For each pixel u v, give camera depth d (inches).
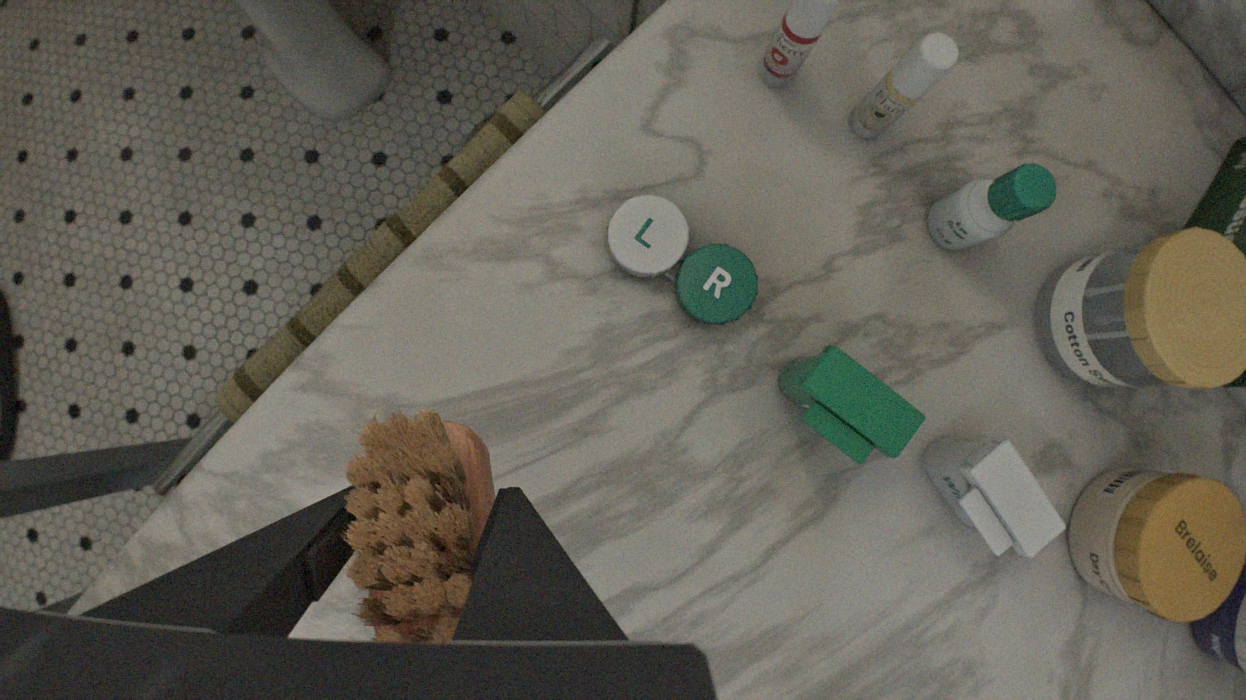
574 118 10.84
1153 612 9.14
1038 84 11.27
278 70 42.29
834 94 11.06
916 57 8.58
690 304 10.17
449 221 10.64
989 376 10.89
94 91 43.98
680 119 10.91
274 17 34.02
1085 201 11.17
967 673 10.57
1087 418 10.93
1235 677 10.79
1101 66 11.36
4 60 43.77
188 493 10.19
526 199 10.72
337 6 45.15
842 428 9.01
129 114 44.01
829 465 10.68
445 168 15.05
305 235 44.08
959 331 10.91
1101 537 9.87
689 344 10.69
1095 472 10.88
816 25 8.97
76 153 43.66
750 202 10.88
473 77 45.25
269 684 2.19
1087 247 11.12
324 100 42.47
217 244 43.77
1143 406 10.99
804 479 10.65
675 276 10.42
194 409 43.03
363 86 43.19
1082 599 10.73
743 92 10.99
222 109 44.34
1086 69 11.34
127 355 43.02
